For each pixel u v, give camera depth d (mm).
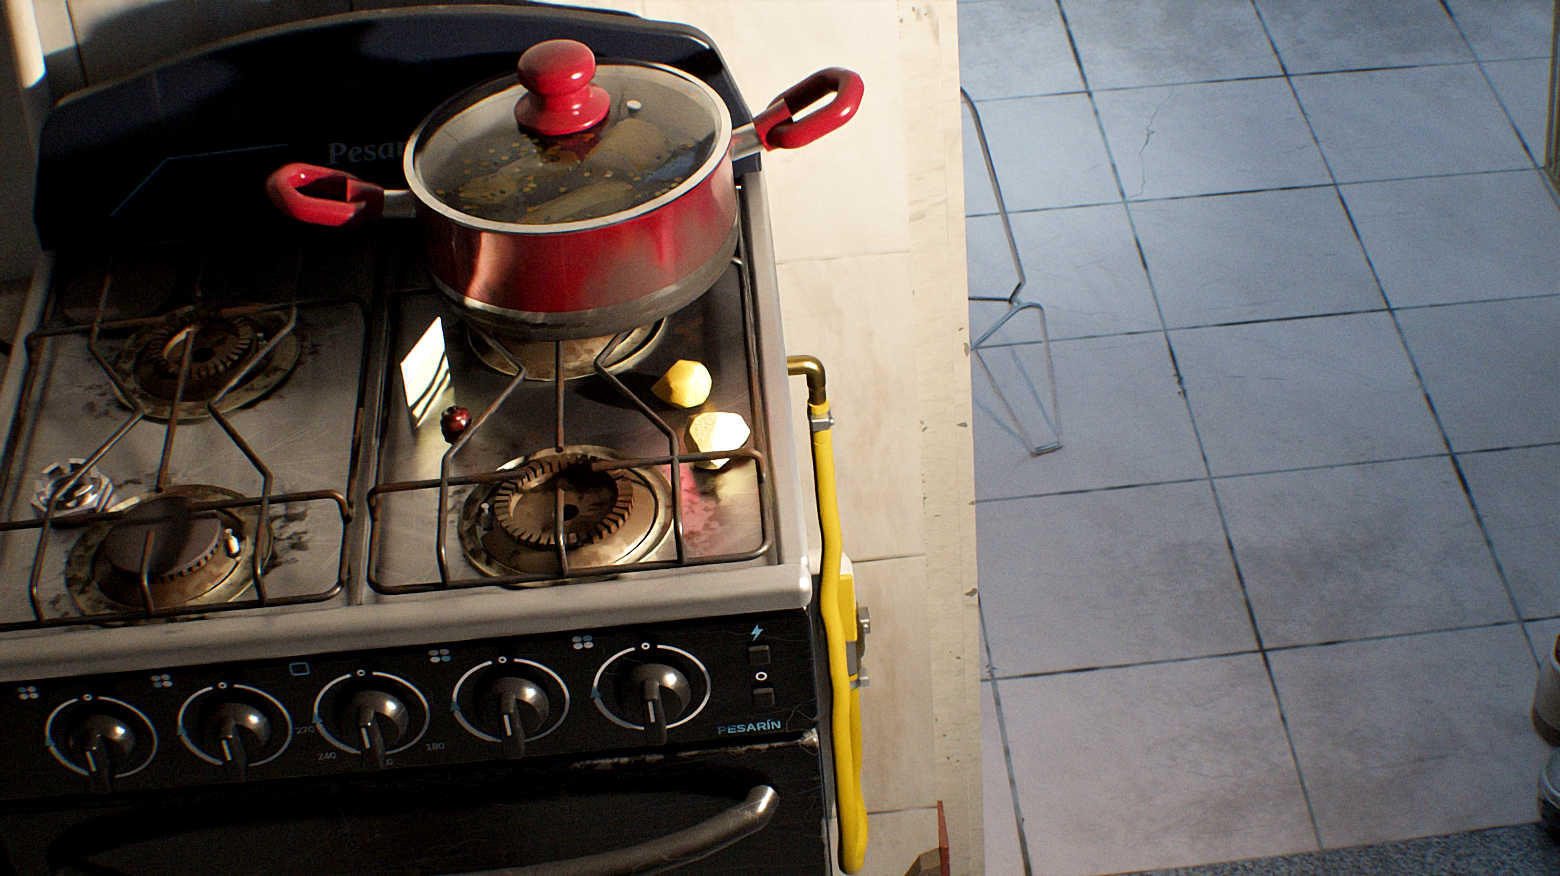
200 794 1515
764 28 1762
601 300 1556
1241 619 2797
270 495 1485
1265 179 3475
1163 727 2679
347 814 1530
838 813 2070
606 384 1608
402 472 1555
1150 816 2582
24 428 1622
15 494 1568
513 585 1466
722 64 1712
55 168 1722
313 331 1679
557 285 1547
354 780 1516
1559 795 2447
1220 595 2830
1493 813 2541
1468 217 3371
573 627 1440
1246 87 3667
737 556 1449
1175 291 3285
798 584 1433
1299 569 2853
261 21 1730
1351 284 3270
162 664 1439
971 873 2420
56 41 1727
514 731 1453
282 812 1526
